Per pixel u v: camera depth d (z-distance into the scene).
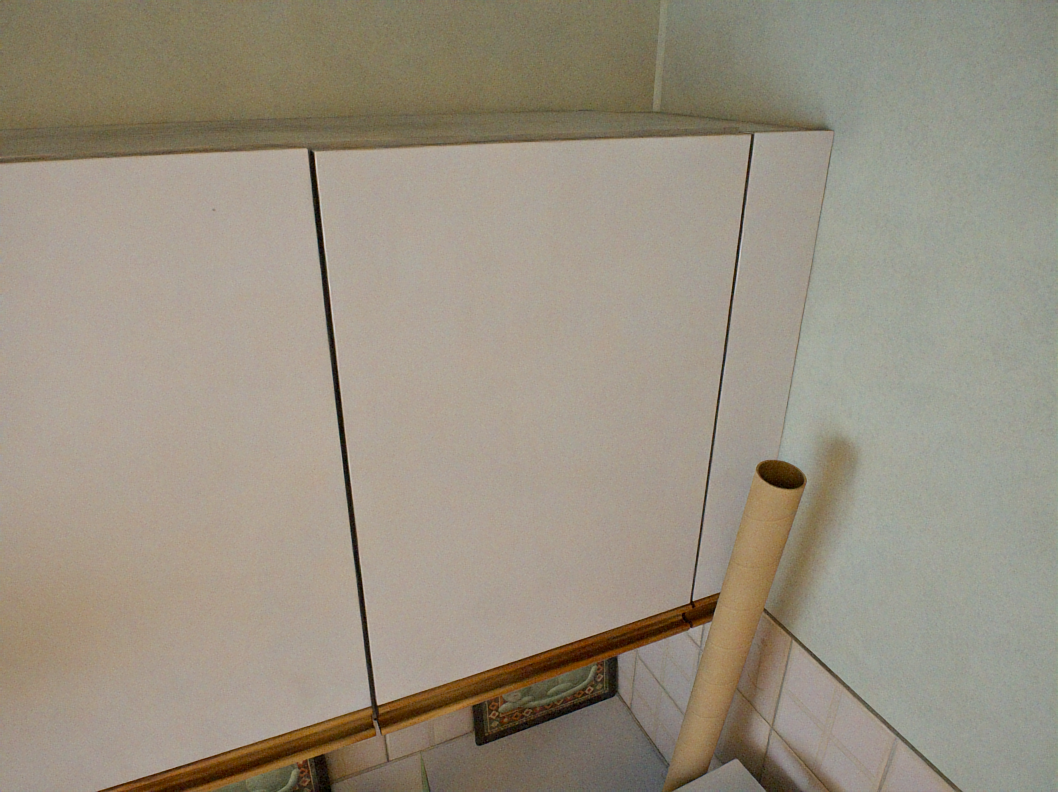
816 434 0.781
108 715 0.616
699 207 0.660
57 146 0.505
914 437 0.665
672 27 0.889
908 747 0.722
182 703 0.642
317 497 0.617
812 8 0.689
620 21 0.881
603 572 0.799
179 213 0.488
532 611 0.777
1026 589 0.586
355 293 0.560
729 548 0.873
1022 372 0.561
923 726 0.708
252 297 0.530
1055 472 0.550
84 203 0.462
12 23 0.646
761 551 0.703
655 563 0.828
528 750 1.237
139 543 0.567
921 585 0.684
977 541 0.622
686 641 1.091
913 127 0.613
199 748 0.669
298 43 0.749
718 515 0.841
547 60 0.863
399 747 1.210
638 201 0.631
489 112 0.860
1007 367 0.572
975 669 0.643
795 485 0.697
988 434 0.597
